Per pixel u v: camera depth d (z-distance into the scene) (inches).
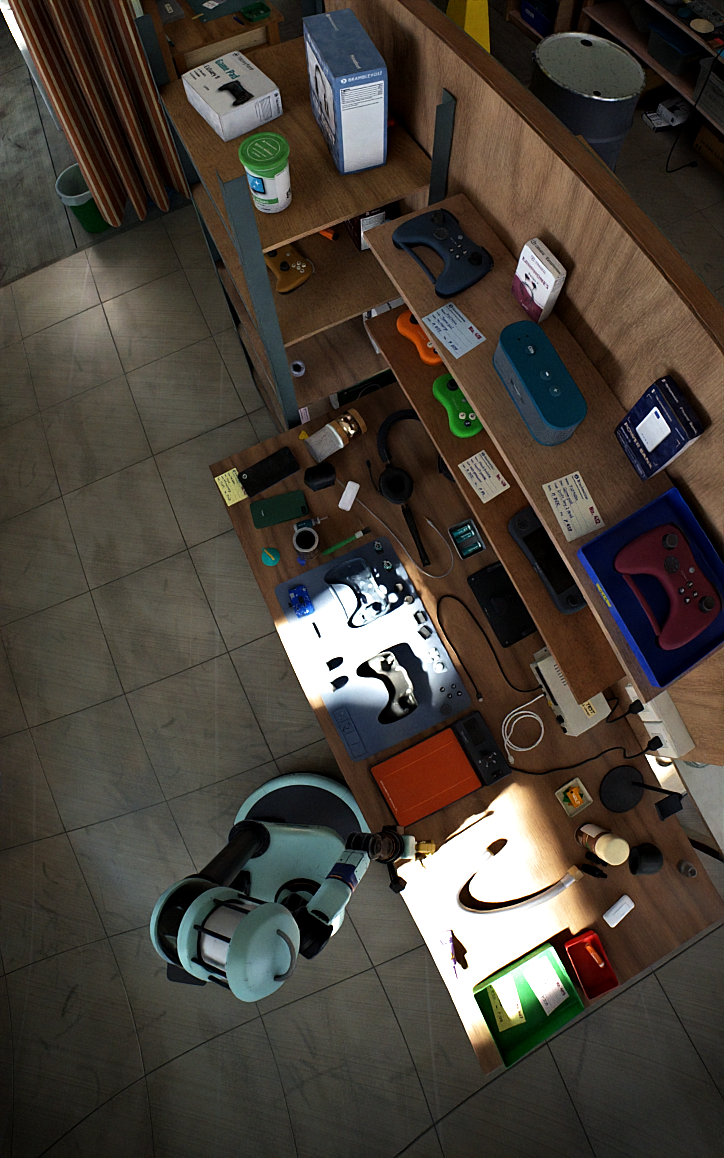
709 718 35.50
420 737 51.32
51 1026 60.98
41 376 106.99
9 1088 59.08
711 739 35.85
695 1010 56.72
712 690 34.34
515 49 137.23
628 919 41.13
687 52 100.38
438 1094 55.54
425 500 61.43
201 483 95.55
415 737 51.37
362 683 53.98
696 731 37.72
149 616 86.88
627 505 32.26
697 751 38.25
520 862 44.84
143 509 94.40
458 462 45.80
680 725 39.23
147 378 104.78
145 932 65.80
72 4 82.15
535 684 52.31
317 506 62.18
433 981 60.43
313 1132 55.22
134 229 120.31
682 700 38.73
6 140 138.36
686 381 28.54
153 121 101.61
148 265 115.81
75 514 94.88
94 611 87.72
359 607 56.25
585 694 37.34
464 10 85.78
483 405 35.82
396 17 40.41
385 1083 56.26
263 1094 56.75
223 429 99.33
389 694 52.66
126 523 93.59
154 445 99.10
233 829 46.22
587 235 31.90
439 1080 55.99
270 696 80.52
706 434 28.35
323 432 62.79
